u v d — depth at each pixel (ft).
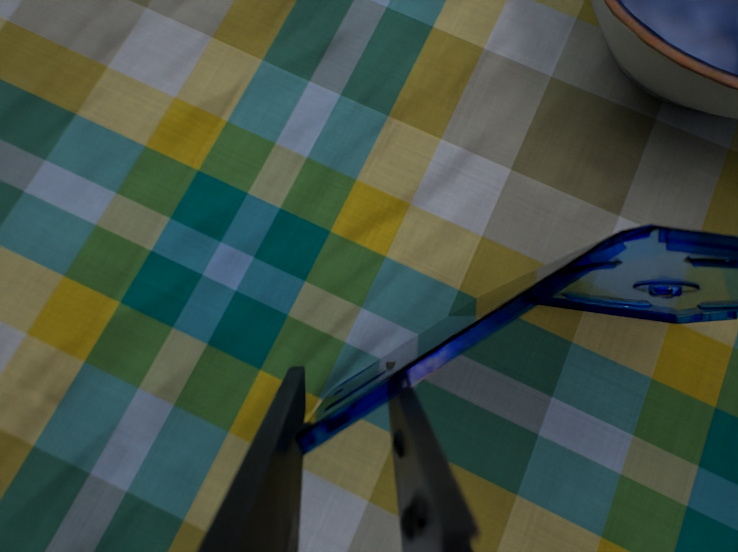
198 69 0.779
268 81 0.778
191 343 0.687
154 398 0.670
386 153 0.758
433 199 0.743
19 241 0.712
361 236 0.728
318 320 0.699
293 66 0.785
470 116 0.775
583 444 0.673
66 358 0.678
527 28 0.812
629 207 0.749
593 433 0.676
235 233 0.723
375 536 0.641
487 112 0.777
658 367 0.698
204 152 0.749
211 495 0.646
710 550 0.649
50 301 0.695
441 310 0.707
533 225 0.739
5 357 0.677
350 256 0.721
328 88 0.779
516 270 0.723
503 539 0.644
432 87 0.784
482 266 0.723
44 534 0.632
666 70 0.572
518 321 0.707
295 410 0.323
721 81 0.513
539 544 0.644
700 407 0.688
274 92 0.775
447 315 0.706
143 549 0.630
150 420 0.664
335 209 0.736
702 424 0.683
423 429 0.251
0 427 0.657
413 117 0.772
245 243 0.720
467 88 0.786
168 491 0.646
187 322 0.693
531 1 0.823
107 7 0.798
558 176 0.757
